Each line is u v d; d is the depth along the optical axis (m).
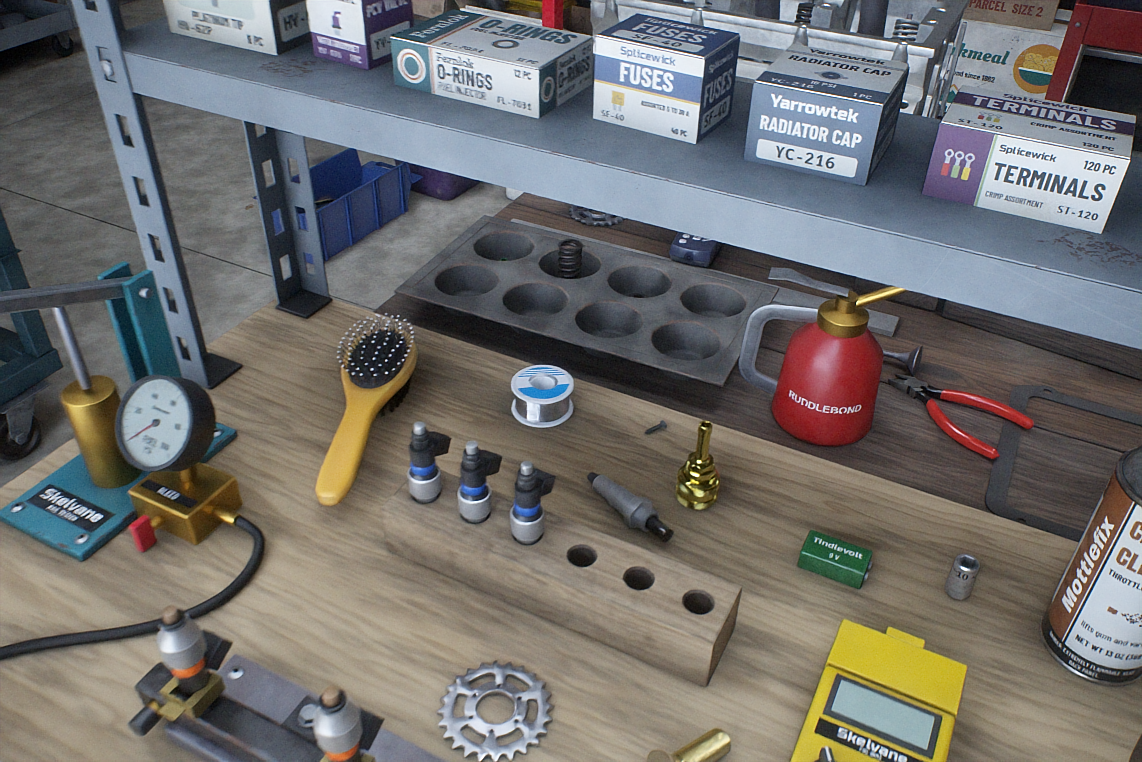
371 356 0.835
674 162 0.551
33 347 2.017
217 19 0.687
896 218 0.502
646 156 0.557
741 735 0.597
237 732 0.553
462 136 0.583
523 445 0.809
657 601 0.622
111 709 0.602
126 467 0.743
